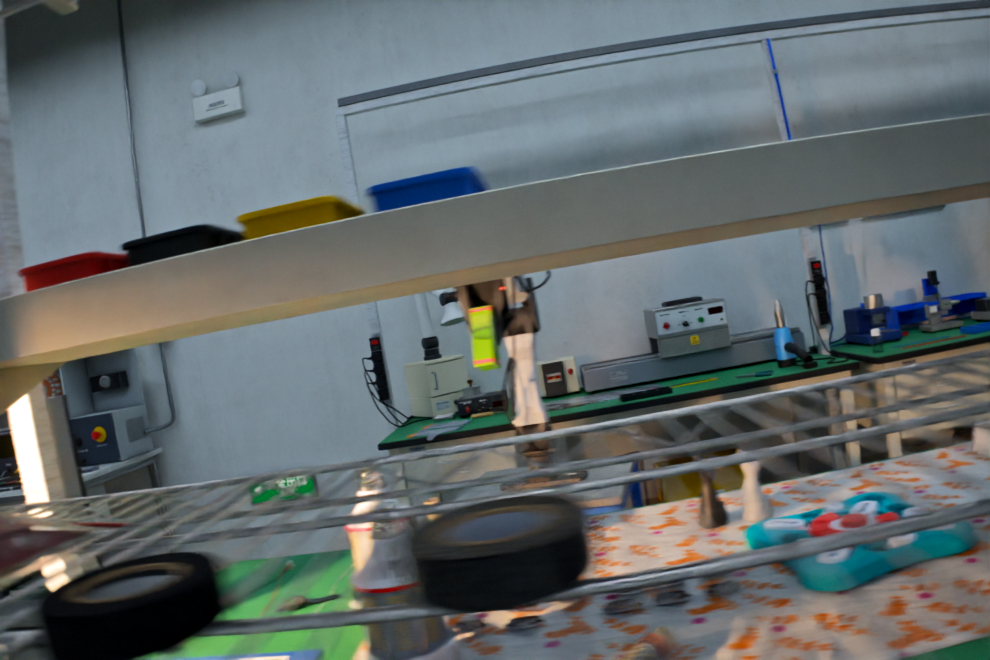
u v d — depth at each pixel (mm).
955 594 161
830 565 808
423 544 235
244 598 1157
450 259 617
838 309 3259
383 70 3404
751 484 1109
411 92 3061
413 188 677
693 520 264
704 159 595
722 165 594
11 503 2594
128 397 3439
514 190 610
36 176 3592
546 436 518
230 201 3496
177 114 3505
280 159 3465
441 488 526
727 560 221
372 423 3475
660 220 601
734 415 3323
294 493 538
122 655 205
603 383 3024
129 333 647
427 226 618
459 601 215
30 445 917
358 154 3430
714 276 3307
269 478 538
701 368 2986
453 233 616
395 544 787
